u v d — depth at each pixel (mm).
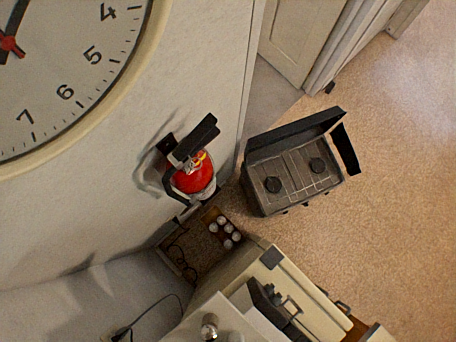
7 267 352
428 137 1882
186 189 537
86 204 451
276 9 1479
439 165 1825
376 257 1670
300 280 856
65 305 553
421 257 1656
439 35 2174
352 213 1747
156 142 494
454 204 1745
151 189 695
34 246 391
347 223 1731
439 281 1600
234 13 341
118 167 447
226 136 877
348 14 1114
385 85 1989
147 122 408
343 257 1677
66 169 324
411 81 2007
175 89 395
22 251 365
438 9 2290
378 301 1592
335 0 1067
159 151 539
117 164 436
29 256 399
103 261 895
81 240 562
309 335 751
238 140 1072
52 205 355
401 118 1919
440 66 2066
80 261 674
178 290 1374
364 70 2019
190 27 300
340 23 1202
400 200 1763
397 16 1909
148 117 399
